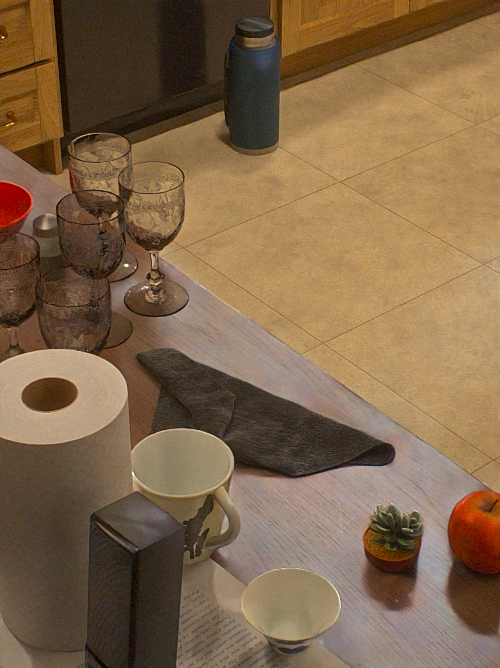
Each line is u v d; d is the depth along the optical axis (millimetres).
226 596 1313
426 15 4120
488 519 1294
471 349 2892
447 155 3537
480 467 2604
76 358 1215
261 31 3368
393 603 1306
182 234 3243
